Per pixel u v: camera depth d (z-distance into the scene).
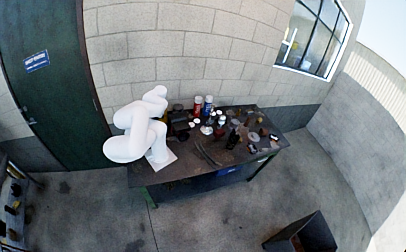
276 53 1.182
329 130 2.365
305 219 0.953
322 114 2.519
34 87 0.565
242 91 1.424
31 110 0.646
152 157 0.866
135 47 0.792
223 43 0.979
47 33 0.405
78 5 0.410
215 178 1.570
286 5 0.799
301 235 1.037
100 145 1.276
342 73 1.824
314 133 2.785
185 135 1.009
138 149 0.407
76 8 0.416
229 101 1.469
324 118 2.475
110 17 0.580
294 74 1.491
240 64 1.170
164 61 0.944
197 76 1.132
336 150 2.187
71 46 0.575
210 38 0.921
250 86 1.408
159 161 0.872
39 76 0.548
